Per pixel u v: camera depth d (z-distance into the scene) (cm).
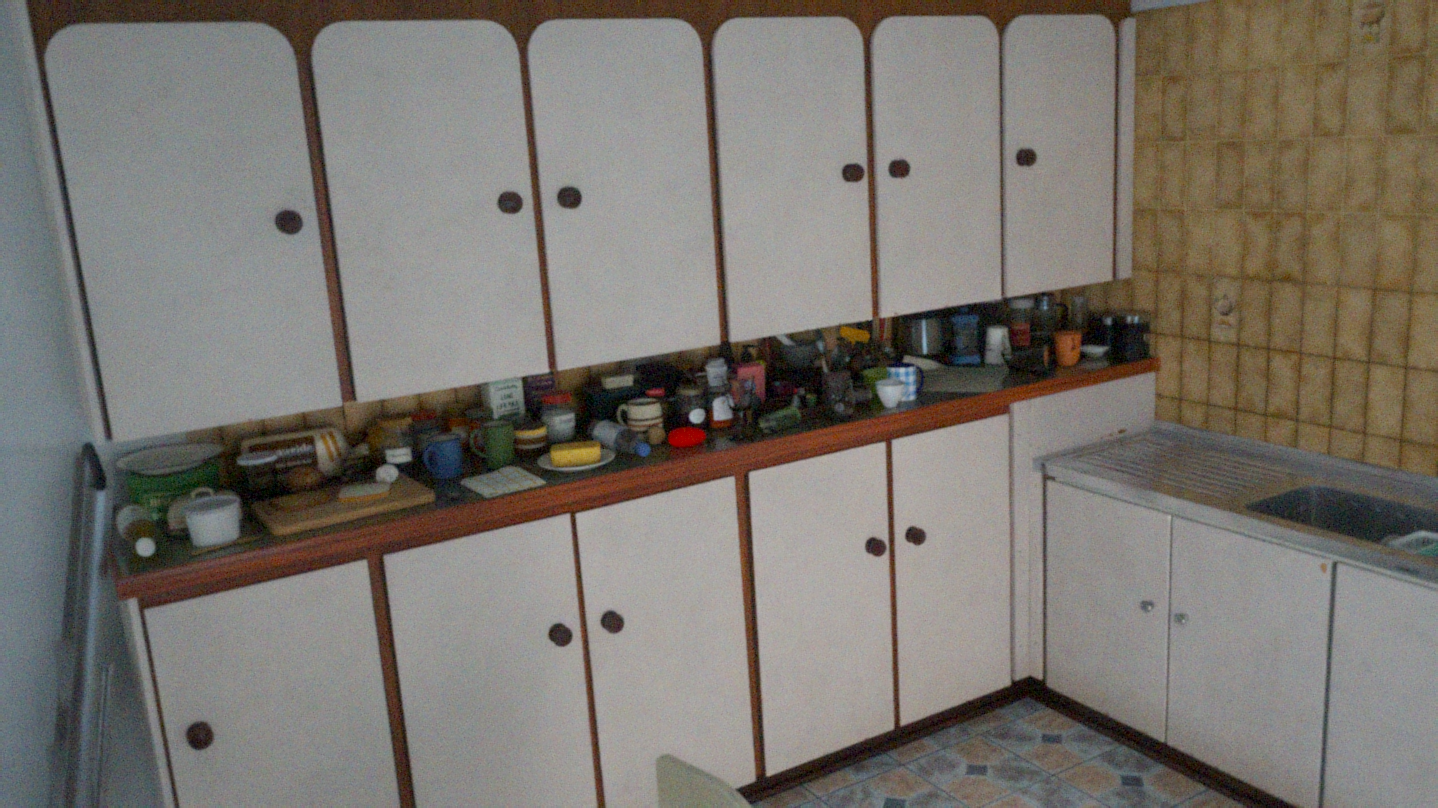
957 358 387.8
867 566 337.2
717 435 317.2
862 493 331.9
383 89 257.1
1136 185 378.5
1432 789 270.3
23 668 283.1
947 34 332.0
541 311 283.9
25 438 275.5
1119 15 366.7
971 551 357.1
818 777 345.9
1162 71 363.2
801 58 309.2
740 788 334.4
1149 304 381.9
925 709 358.0
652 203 294.2
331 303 260.9
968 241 348.2
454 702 279.3
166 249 240.6
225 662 251.1
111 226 234.9
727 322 312.7
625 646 300.7
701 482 305.4
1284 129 332.4
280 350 255.0
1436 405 309.2
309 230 254.0
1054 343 377.1
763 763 331.2
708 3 295.1
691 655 311.4
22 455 275.8
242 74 242.5
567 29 275.8
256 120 245.2
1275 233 340.1
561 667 292.4
